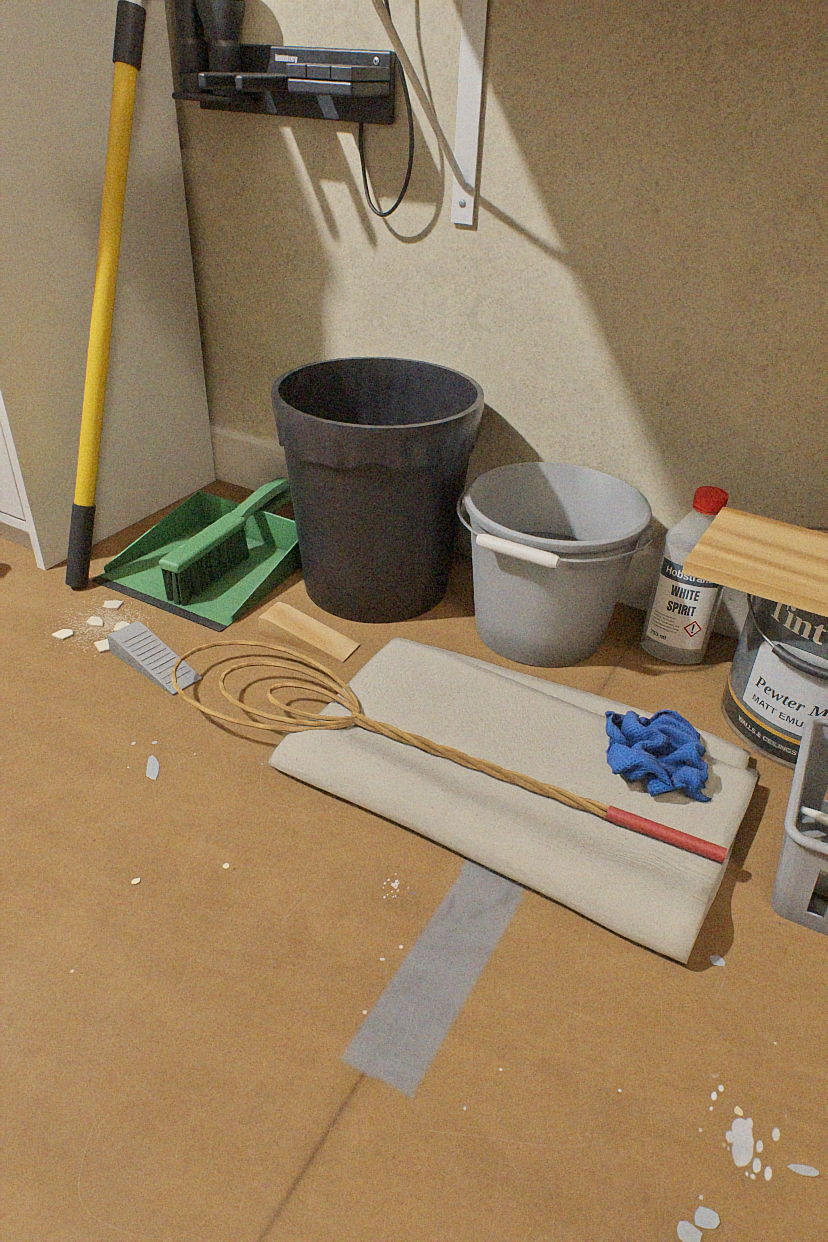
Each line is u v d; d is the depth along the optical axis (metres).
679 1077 0.624
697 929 0.687
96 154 1.049
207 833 0.799
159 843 0.786
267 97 1.067
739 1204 0.556
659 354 0.992
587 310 1.009
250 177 1.149
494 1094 0.608
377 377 1.136
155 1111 0.590
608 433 1.070
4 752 0.878
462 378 1.077
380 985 0.676
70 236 1.052
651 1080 0.621
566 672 1.029
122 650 1.001
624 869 0.736
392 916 0.730
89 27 0.990
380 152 1.042
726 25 0.812
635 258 0.954
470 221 1.021
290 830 0.805
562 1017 0.659
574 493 1.094
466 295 1.076
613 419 1.058
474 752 0.876
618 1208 0.551
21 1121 0.581
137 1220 0.535
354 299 1.160
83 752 0.882
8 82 0.927
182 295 1.245
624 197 0.930
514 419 1.127
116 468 1.236
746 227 0.885
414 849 0.792
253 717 0.938
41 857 0.768
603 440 1.078
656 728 0.884
